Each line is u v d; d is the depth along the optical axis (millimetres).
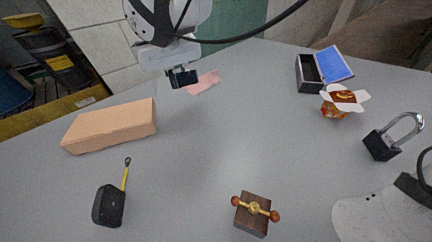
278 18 115
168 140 565
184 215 382
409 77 740
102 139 531
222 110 667
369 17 4101
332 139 513
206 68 984
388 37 2970
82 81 1805
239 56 1085
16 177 499
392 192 238
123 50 934
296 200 387
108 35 850
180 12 247
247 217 309
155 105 731
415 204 202
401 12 4223
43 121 1683
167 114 675
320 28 2825
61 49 1568
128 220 383
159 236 354
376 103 625
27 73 1971
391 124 415
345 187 401
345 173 427
